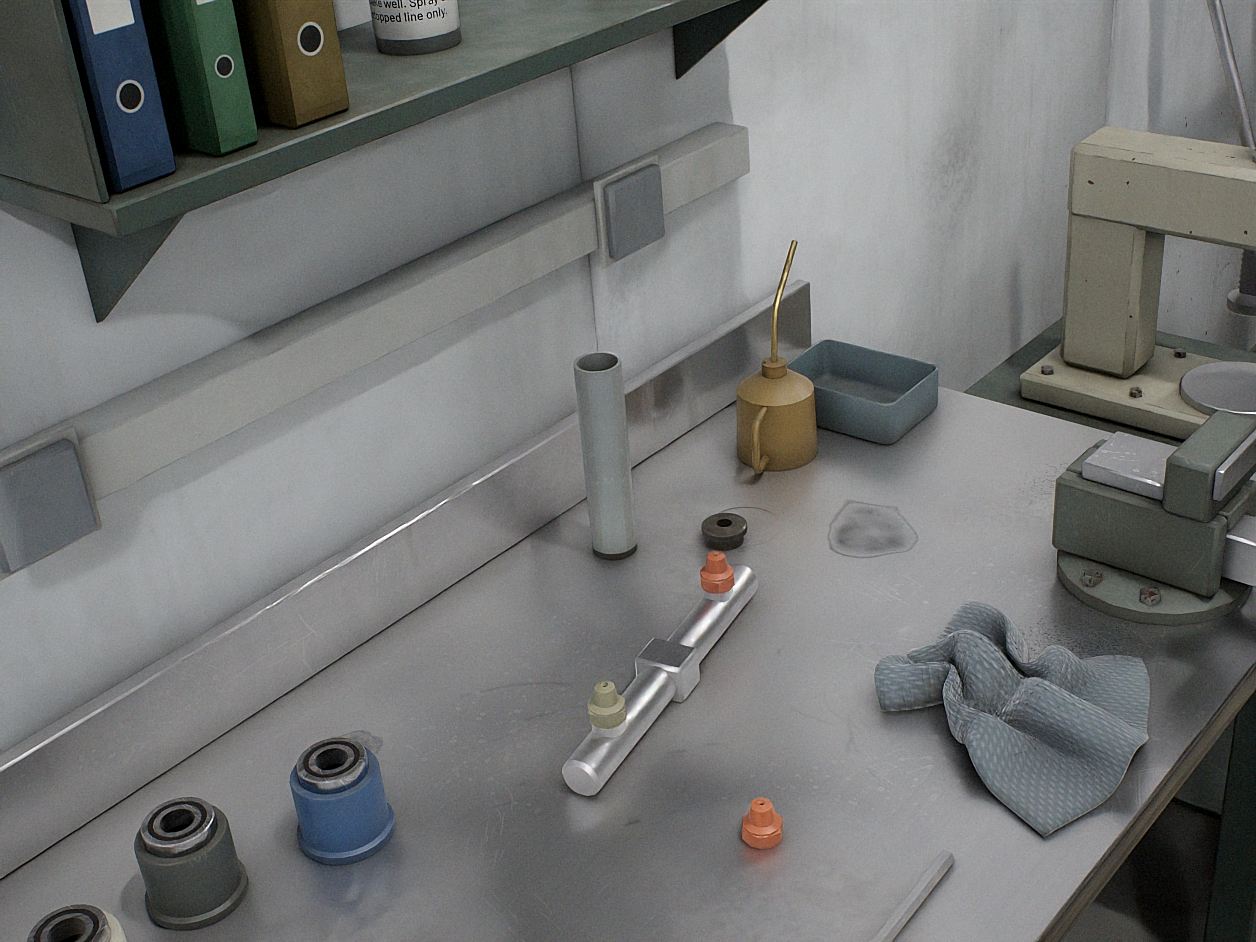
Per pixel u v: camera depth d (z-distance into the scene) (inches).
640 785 48.50
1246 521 53.41
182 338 48.34
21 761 46.36
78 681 48.79
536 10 49.84
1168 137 74.35
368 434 55.42
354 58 46.41
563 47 46.32
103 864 47.24
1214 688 50.39
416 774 49.75
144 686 49.11
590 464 57.81
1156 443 55.35
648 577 58.47
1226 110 109.87
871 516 60.97
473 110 55.10
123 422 45.47
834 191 74.20
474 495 58.51
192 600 51.38
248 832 47.99
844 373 70.66
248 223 49.08
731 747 49.72
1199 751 49.64
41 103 36.44
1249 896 67.48
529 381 61.21
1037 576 56.59
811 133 71.44
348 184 51.71
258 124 41.27
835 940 42.46
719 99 65.60
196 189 37.97
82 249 44.47
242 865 46.27
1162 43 98.48
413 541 56.67
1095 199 74.99
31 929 45.10
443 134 54.32
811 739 49.76
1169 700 50.05
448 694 53.23
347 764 46.03
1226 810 66.35
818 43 69.97
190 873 43.81
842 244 75.99
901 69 75.84
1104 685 50.41
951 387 88.89
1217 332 120.78
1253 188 69.77
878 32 73.44
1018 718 48.36
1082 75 91.04
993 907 43.04
